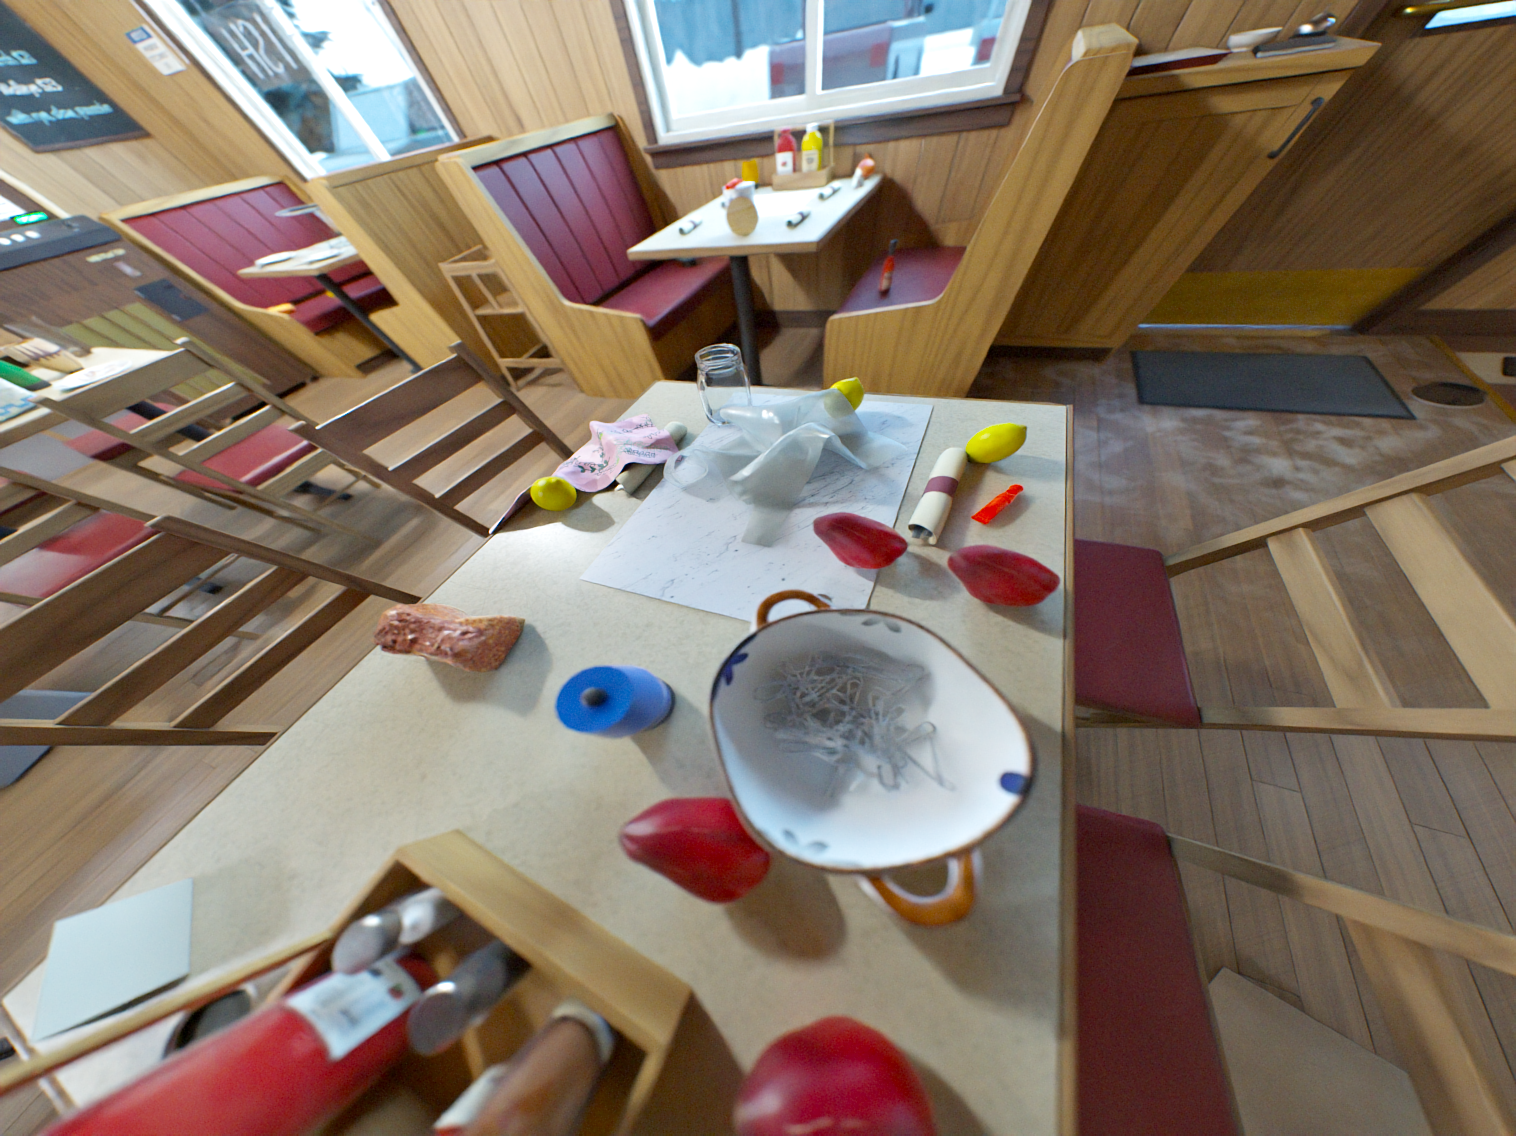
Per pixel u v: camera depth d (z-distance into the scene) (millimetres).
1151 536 1219
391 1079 240
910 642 328
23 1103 763
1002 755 257
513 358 2395
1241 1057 569
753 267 2179
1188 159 1176
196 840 353
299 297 2677
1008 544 438
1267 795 811
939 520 439
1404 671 915
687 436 645
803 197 1557
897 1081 198
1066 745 315
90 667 1439
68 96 2064
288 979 247
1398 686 899
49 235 1888
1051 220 993
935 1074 224
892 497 501
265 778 380
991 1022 233
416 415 765
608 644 424
